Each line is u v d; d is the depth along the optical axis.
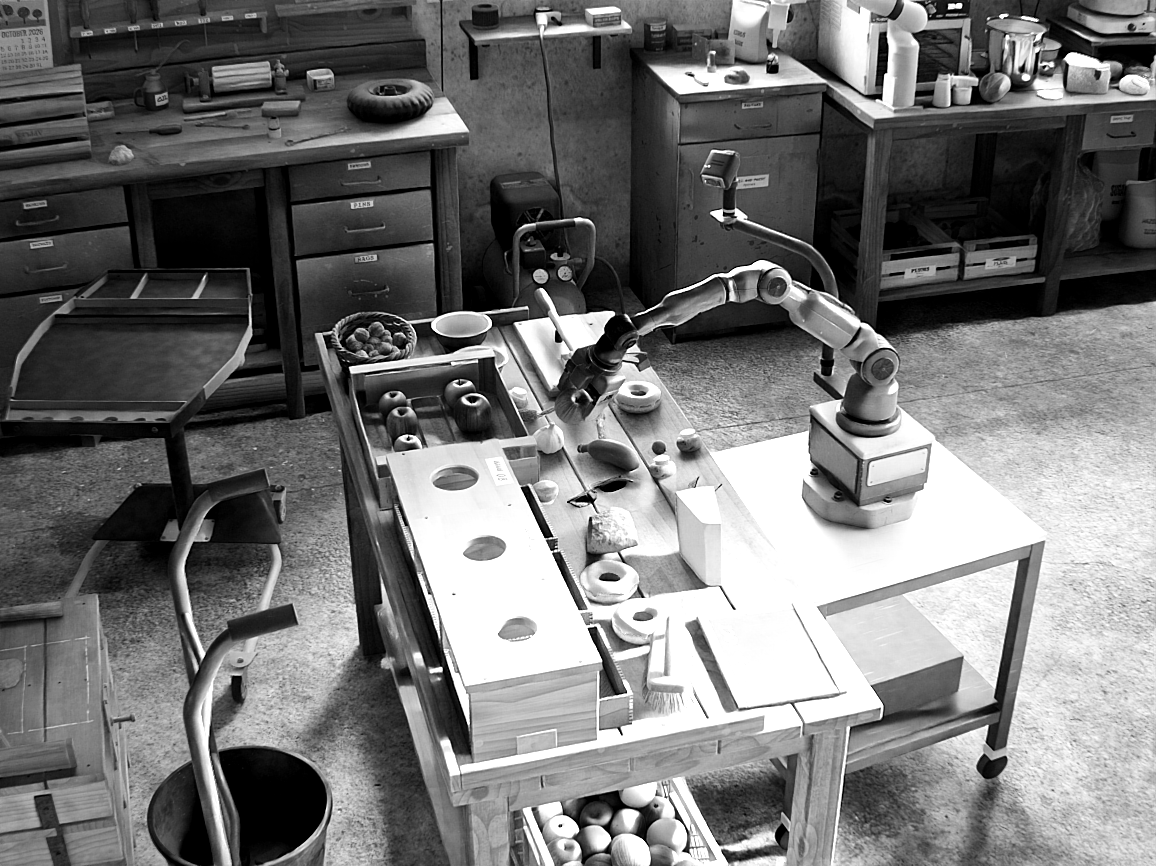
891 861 3.174
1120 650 3.777
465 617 2.332
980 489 3.200
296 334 4.631
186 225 5.020
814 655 2.484
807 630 2.538
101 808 2.790
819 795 2.486
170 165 4.222
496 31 4.830
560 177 5.318
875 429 3.024
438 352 3.407
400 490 2.638
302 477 4.479
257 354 4.764
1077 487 4.436
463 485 2.799
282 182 4.390
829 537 3.048
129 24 4.579
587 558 2.731
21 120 4.149
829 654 2.497
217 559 4.119
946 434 4.698
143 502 4.106
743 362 5.098
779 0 4.780
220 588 4.005
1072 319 5.397
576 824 2.838
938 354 5.155
